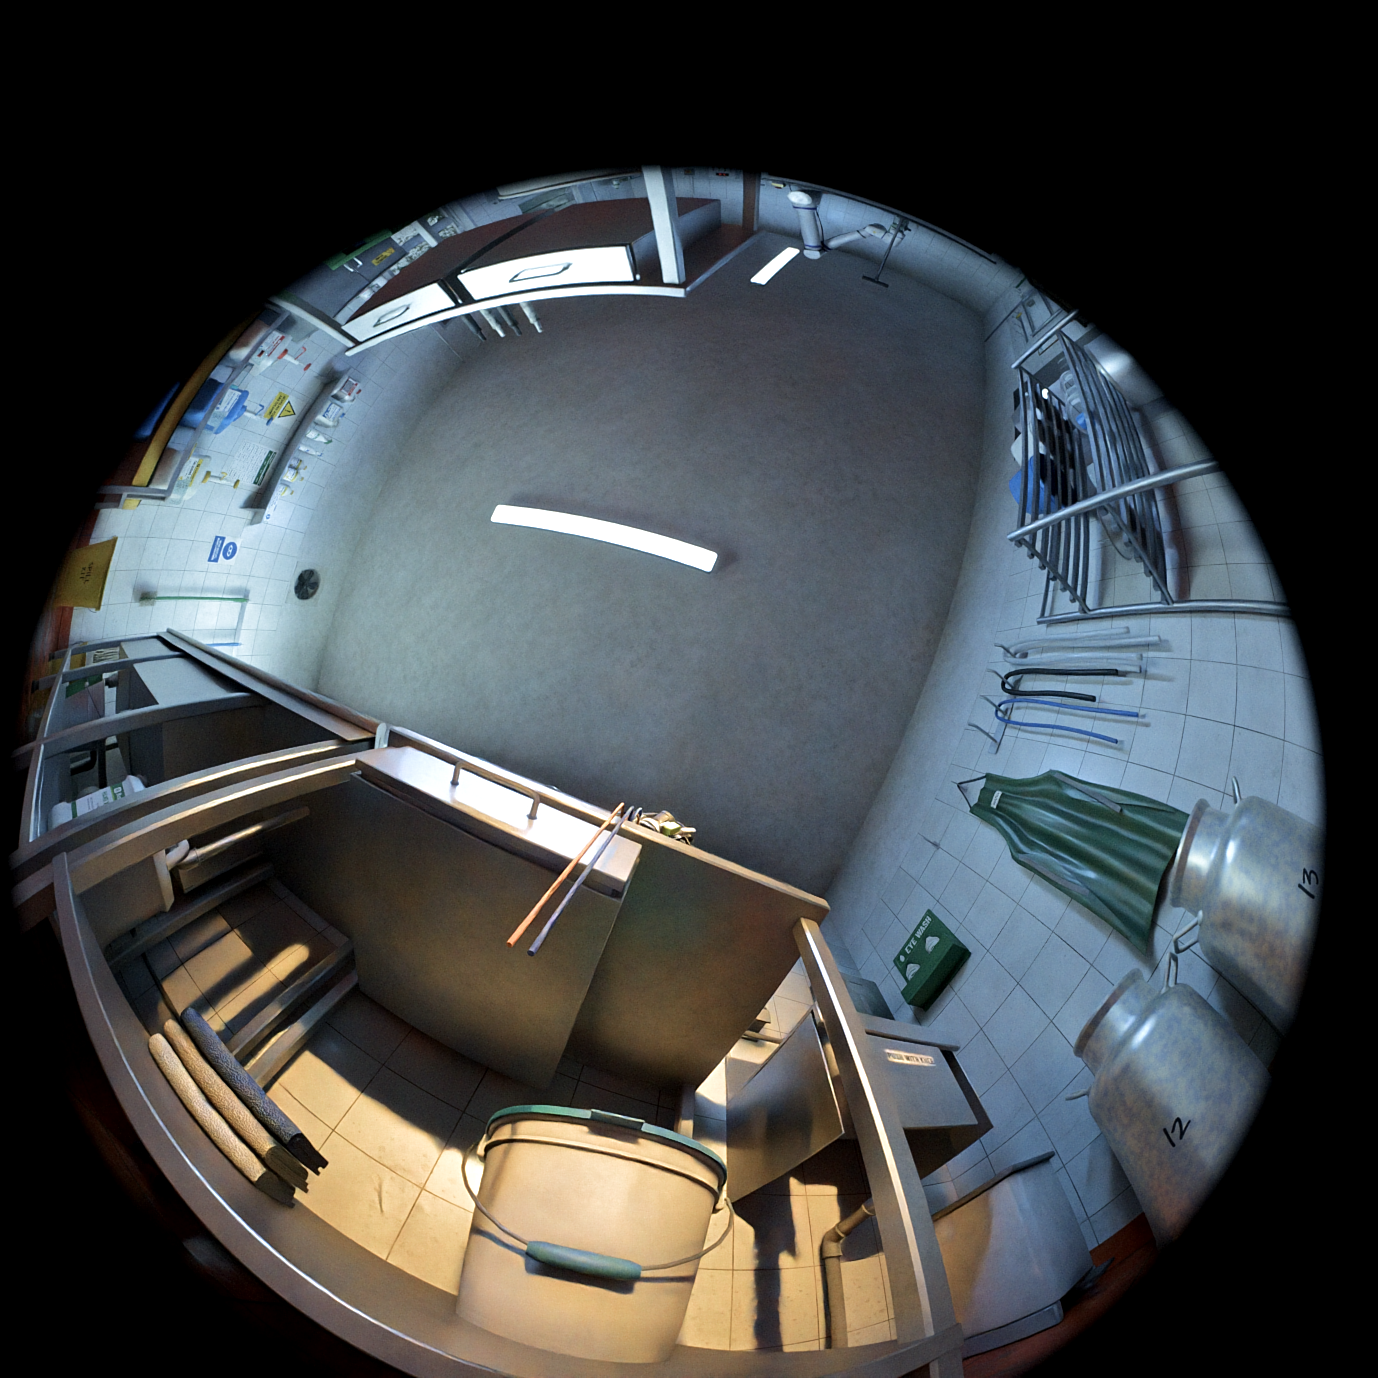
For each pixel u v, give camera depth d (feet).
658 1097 2.552
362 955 1.882
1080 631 2.491
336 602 6.940
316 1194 0.737
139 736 1.023
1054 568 2.114
